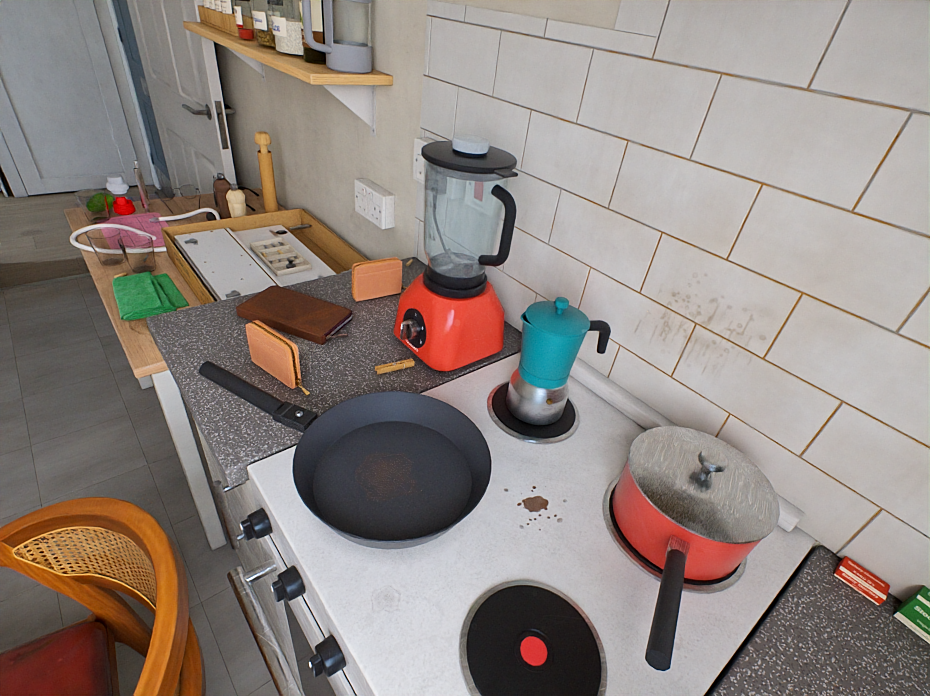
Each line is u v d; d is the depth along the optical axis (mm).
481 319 870
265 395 697
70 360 2134
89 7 3100
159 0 1860
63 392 1979
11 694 809
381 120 1198
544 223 890
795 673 540
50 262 2754
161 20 1915
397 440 729
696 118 637
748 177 611
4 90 3059
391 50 1085
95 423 1871
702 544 559
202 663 794
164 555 678
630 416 843
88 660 877
